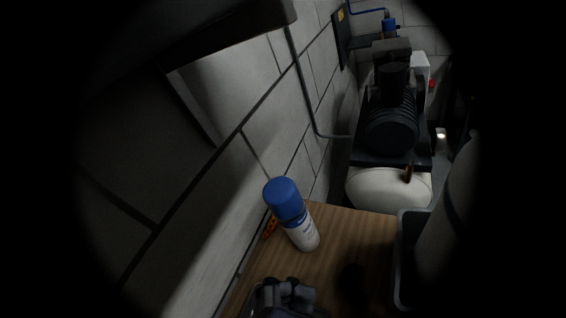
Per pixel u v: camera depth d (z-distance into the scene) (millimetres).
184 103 255
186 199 281
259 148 432
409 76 582
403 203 583
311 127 699
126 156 207
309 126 682
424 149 558
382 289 287
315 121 686
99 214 182
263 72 426
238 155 374
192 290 293
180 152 269
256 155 424
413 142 506
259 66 412
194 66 276
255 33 141
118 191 201
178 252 271
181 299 274
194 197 294
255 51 397
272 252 413
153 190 238
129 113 207
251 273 394
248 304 328
